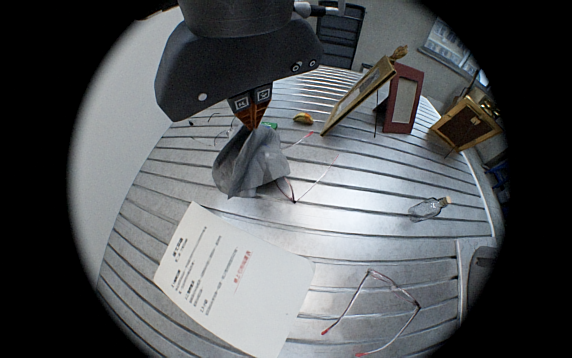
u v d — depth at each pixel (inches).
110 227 8.44
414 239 9.06
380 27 37.91
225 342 5.60
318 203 10.51
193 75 2.03
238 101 3.94
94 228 6.52
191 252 8.49
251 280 7.83
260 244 9.01
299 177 11.56
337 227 9.58
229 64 2.30
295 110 16.01
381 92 20.39
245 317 6.58
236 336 5.85
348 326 6.18
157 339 4.70
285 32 2.08
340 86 19.93
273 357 5.20
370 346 5.20
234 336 5.83
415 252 8.15
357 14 32.96
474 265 5.73
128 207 10.03
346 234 9.74
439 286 6.40
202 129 14.98
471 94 38.13
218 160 8.74
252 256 8.61
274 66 3.02
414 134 14.77
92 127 5.68
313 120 14.09
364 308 6.69
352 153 13.20
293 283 7.77
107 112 6.82
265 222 10.30
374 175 11.60
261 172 10.17
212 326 6.03
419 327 5.15
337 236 9.31
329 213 10.09
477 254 6.13
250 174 10.18
